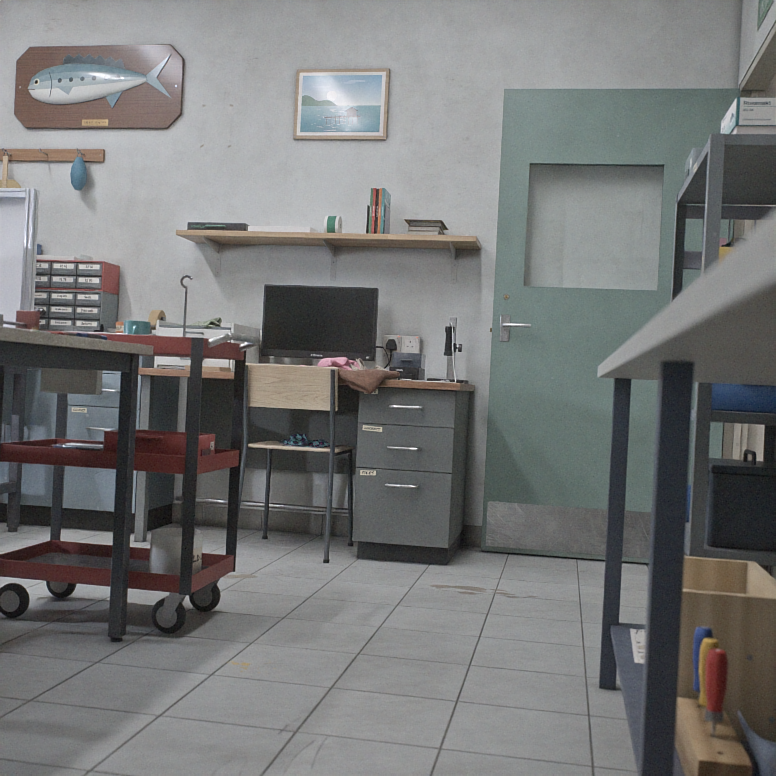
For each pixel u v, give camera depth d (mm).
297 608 3029
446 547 3835
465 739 1963
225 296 4613
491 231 4386
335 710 2098
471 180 4404
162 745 1850
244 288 4596
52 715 1982
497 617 3041
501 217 4256
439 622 2938
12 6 4824
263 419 4548
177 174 4661
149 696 2129
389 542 3877
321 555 3985
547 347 4221
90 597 3037
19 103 4793
